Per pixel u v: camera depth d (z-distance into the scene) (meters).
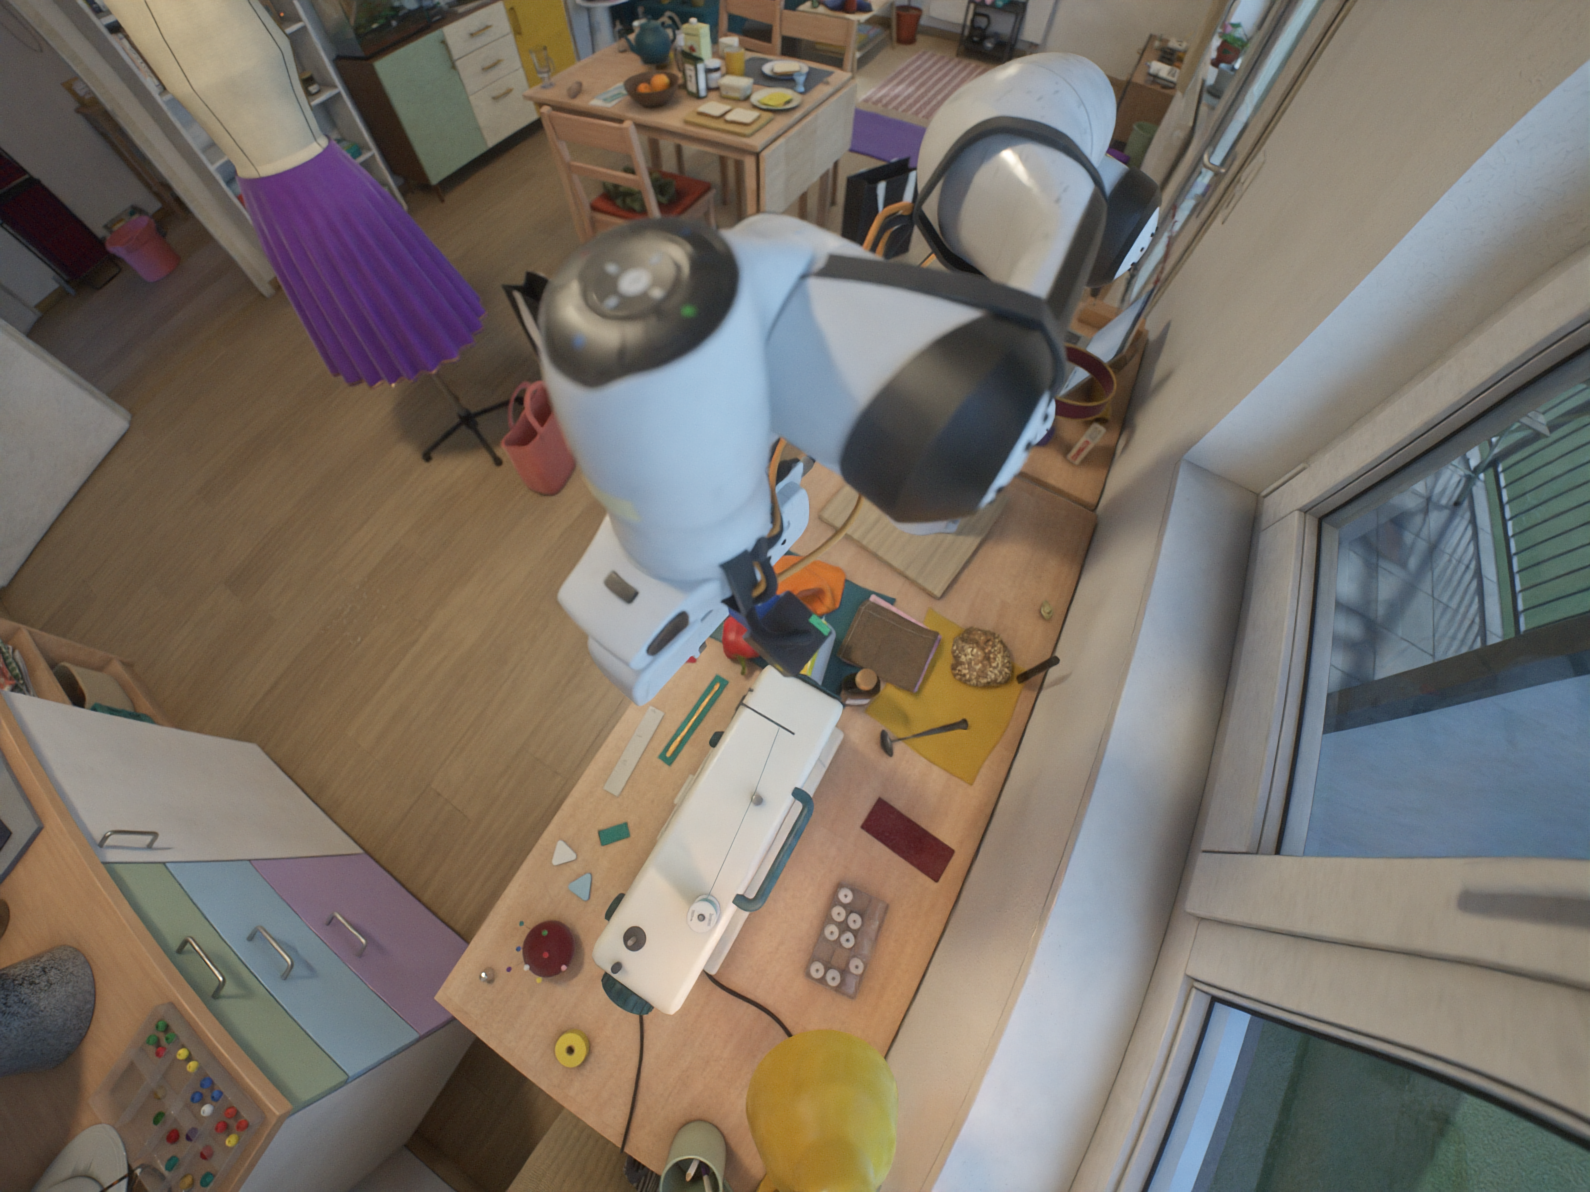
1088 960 0.527
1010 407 0.187
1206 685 0.653
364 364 1.501
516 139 3.244
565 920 0.779
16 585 1.871
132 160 2.660
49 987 0.553
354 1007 0.859
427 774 1.573
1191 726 0.631
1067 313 0.225
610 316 0.157
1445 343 0.479
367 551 1.912
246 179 1.078
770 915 0.782
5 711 0.791
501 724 1.640
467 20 2.412
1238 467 0.767
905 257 2.600
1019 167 0.268
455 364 2.320
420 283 1.420
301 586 1.853
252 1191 0.568
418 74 2.374
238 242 2.351
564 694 1.680
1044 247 0.242
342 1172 0.825
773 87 1.931
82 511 2.032
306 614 1.804
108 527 1.989
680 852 0.555
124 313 2.667
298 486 2.049
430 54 2.364
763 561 0.275
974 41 3.688
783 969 0.750
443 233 2.783
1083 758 0.664
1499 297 0.416
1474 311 0.439
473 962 0.751
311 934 0.961
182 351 2.465
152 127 1.798
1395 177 0.478
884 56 3.773
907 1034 0.693
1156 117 2.824
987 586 1.010
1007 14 3.561
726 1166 0.640
